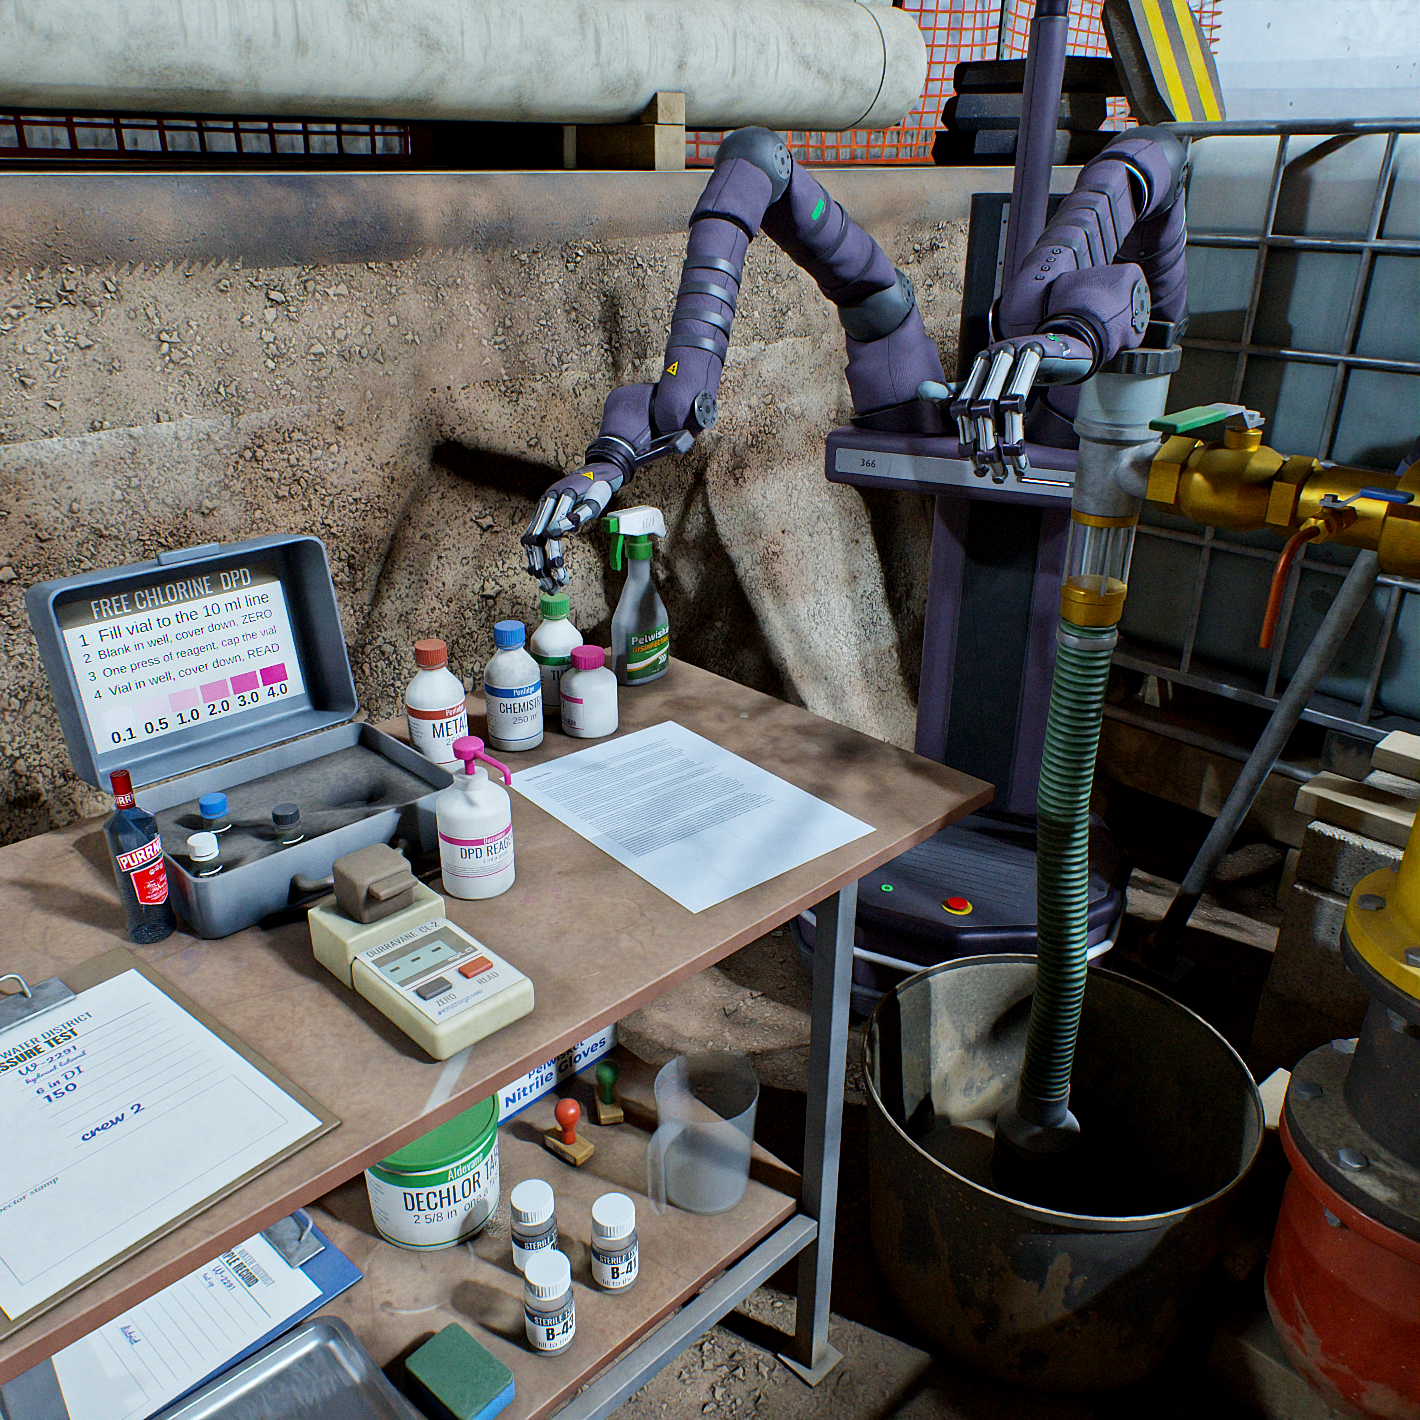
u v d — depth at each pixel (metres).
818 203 1.627
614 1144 1.508
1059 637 1.424
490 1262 1.348
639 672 1.553
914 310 1.830
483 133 3.009
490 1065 0.914
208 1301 1.296
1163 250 1.465
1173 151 1.335
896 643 2.858
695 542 2.510
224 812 1.144
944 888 2.065
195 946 1.049
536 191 2.096
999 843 2.202
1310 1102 1.328
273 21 1.990
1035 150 1.746
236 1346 1.248
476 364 2.088
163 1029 0.942
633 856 1.184
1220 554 2.368
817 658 2.699
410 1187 1.317
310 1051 0.928
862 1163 1.845
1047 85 1.712
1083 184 1.253
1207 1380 1.516
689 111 2.697
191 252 1.727
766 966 2.287
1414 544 1.104
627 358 2.309
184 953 1.040
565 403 2.227
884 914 2.000
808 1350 1.518
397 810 1.144
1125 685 2.612
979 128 3.847
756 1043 2.090
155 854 1.029
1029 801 2.249
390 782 1.241
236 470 1.842
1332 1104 1.319
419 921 1.014
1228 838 2.107
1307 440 2.195
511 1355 1.245
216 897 1.039
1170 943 2.251
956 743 2.268
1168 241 1.454
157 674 1.239
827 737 1.429
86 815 1.751
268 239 1.791
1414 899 1.173
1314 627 2.281
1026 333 1.149
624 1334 1.267
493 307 2.102
